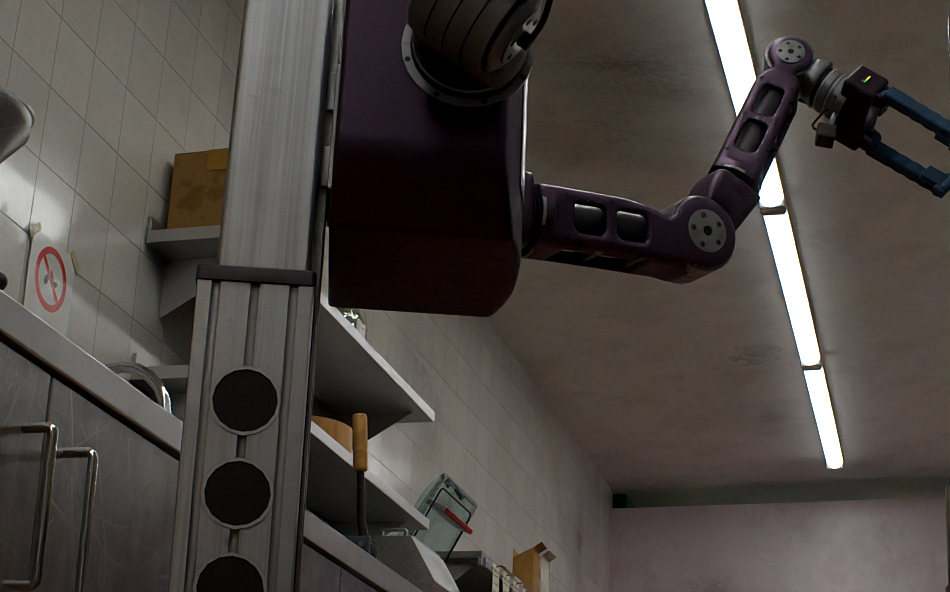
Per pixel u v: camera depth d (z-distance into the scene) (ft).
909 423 24.277
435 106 5.361
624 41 14.427
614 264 6.960
